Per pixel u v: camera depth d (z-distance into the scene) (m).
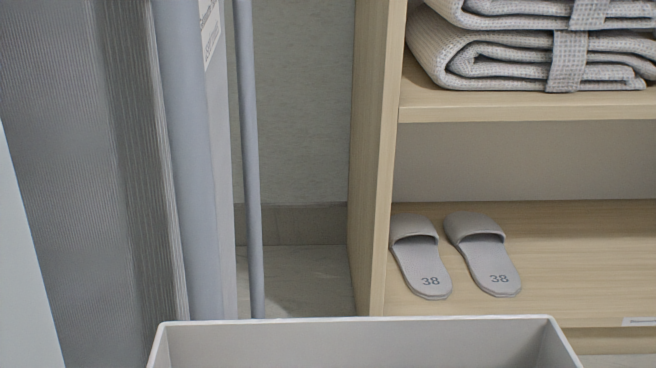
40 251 0.363
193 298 0.352
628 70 0.806
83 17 0.296
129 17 0.304
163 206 0.364
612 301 0.976
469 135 1.194
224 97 0.627
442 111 0.769
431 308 0.957
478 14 0.784
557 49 0.776
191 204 0.320
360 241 1.025
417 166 1.223
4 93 0.314
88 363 0.409
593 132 1.201
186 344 0.273
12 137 0.326
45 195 0.344
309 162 1.220
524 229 1.167
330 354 0.279
